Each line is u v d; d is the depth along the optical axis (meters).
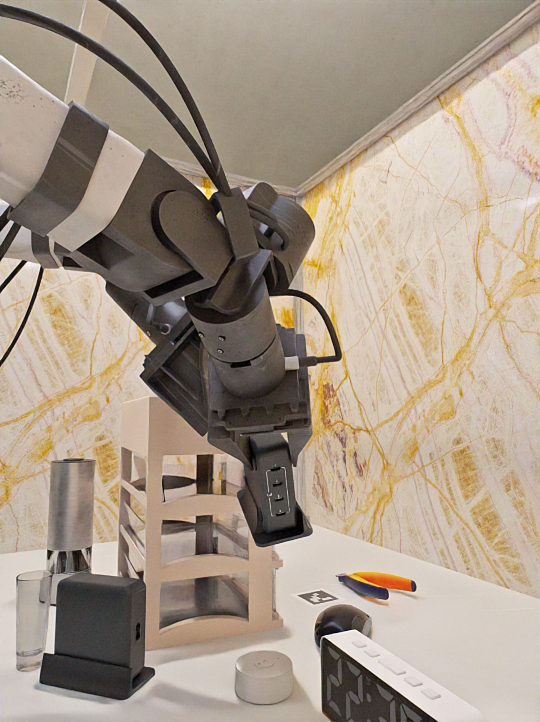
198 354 0.507
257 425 0.406
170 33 1.780
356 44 1.836
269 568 0.648
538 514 0.749
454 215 0.920
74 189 0.263
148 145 2.506
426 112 0.997
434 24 1.744
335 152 2.579
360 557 0.967
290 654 0.569
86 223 0.280
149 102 2.167
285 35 1.792
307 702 0.473
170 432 0.627
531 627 0.640
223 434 0.427
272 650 0.579
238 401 0.415
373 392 1.095
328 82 2.043
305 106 2.199
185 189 0.308
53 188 0.259
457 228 0.912
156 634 0.586
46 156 0.263
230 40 1.814
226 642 0.601
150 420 0.610
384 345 1.071
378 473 1.067
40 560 0.955
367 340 1.122
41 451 1.055
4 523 1.010
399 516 1.005
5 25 1.741
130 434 0.746
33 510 1.036
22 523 1.024
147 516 0.597
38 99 0.265
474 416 0.859
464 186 0.903
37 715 0.454
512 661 0.551
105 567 0.908
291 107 2.206
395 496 1.018
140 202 0.287
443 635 0.618
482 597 0.748
